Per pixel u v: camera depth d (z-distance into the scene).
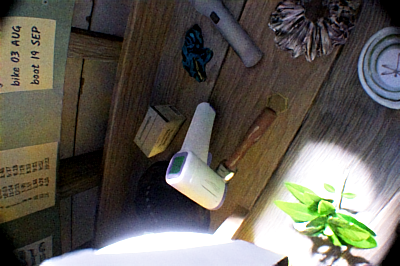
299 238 0.300
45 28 0.223
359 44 0.223
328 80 0.250
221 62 0.332
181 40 0.368
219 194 0.290
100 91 0.450
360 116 0.235
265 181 0.320
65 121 0.413
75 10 0.323
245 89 0.316
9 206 0.283
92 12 0.352
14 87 0.225
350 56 0.231
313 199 0.228
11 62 0.209
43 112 0.273
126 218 0.567
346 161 0.251
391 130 0.216
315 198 0.225
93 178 0.438
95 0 0.342
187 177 0.250
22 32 0.203
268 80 0.294
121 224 0.589
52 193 0.348
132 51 0.341
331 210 0.223
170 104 0.401
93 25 0.363
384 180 0.227
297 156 0.287
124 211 0.566
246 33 0.283
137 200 0.442
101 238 0.545
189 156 0.261
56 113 0.290
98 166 0.470
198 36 0.340
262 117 0.280
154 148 0.373
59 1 0.220
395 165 0.217
